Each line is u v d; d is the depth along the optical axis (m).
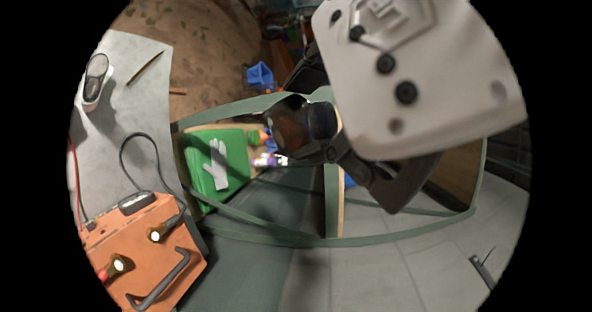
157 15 0.359
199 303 0.166
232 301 0.197
